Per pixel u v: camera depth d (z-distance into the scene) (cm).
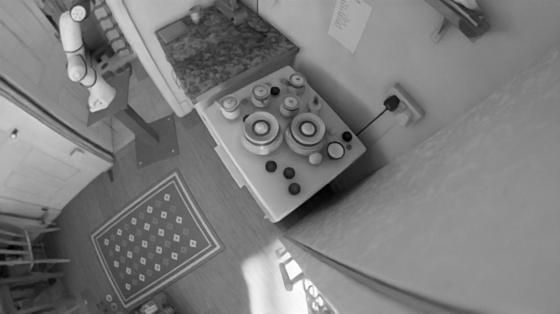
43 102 66.6
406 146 74.2
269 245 143.3
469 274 8.4
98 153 128.6
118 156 152.0
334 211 75.4
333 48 76.6
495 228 9.2
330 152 76.8
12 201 64.0
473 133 26.6
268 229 147.5
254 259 138.4
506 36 23.8
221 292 126.3
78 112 107.7
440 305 9.0
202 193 151.3
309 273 31.7
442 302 8.7
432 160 35.4
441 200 20.0
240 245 140.9
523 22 18.3
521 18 18.2
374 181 68.6
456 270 9.7
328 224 60.6
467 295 7.2
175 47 87.3
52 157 88.0
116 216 133.2
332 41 74.5
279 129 74.3
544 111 10.4
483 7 24.6
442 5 22.3
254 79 96.7
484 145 20.0
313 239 55.5
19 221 72.1
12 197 63.7
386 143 83.8
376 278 17.5
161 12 85.5
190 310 117.3
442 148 35.9
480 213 12.0
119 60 180.5
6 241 49.0
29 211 84.5
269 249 142.2
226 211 148.7
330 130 81.9
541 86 12.7
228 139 78.8
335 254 31.8
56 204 112.8
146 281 119.2
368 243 26.3
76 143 101.2
